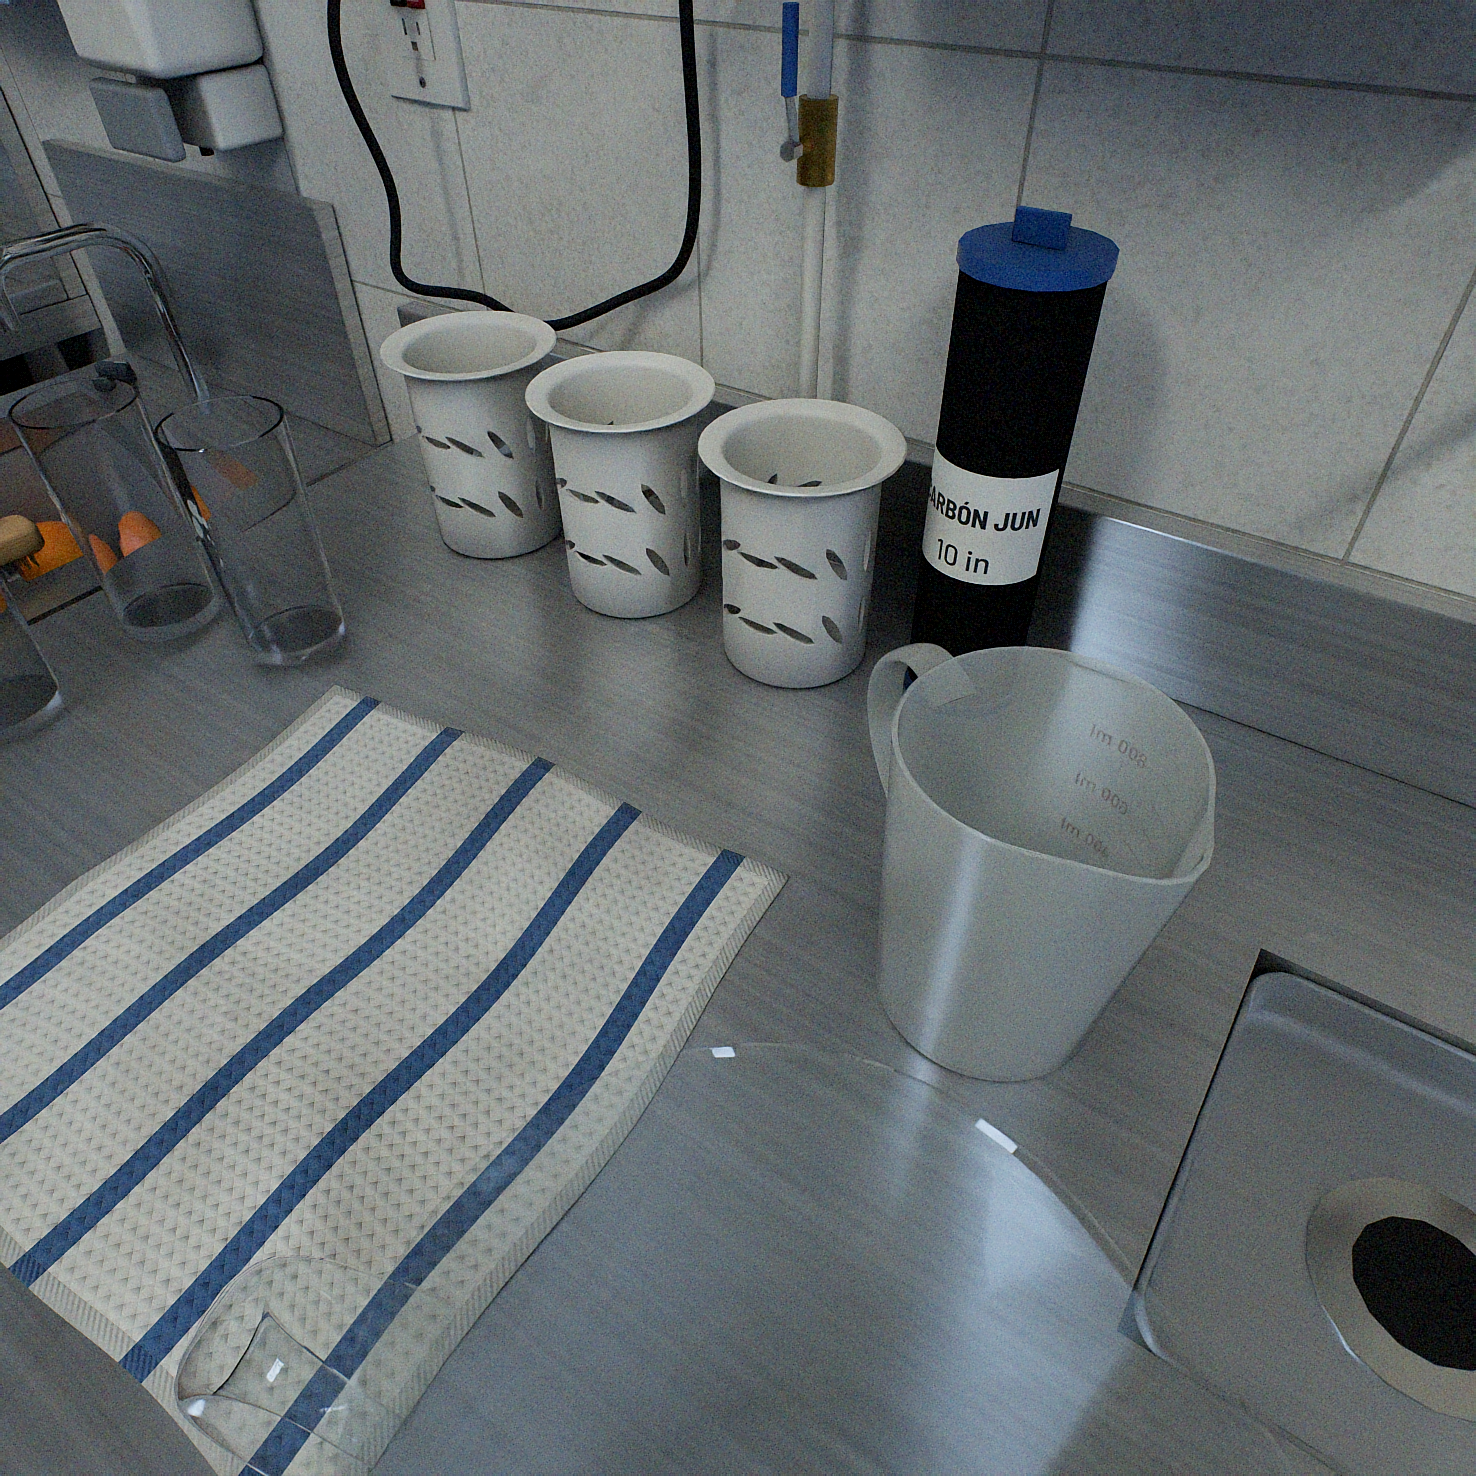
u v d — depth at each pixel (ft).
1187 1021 1.424
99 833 1.710
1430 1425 1.162
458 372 2.297
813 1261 1.195
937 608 1.788
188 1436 1.068
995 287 1.412
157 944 1.536
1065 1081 1.360
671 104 1.923
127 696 1.975
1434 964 1.490
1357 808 1.722
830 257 1.910
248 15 2.374
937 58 1.614
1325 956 1.502
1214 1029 1.415
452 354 2.267
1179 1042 1.401
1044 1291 1.168
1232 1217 1.335
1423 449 1.529
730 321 2.121
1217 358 1.623
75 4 2.283
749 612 1.887
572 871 1.632
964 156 1.673
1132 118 1.507
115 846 1.688
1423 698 1.662
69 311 3.611
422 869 1.640
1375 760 1.769
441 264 2.522
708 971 1.488
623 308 2.266
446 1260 1.194
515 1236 1.213
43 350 3.639
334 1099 1.349
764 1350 1.126
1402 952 1.506
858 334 1.966
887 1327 1.142
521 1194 1.251
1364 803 1.730
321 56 2.366
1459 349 1.435
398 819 1.721
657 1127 1.318
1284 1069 1.490
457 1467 1.050
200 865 1.651
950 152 1.682
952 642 1.806
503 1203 1.244
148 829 1.715
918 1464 1.047
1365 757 1.776
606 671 2.017
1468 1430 1.158
